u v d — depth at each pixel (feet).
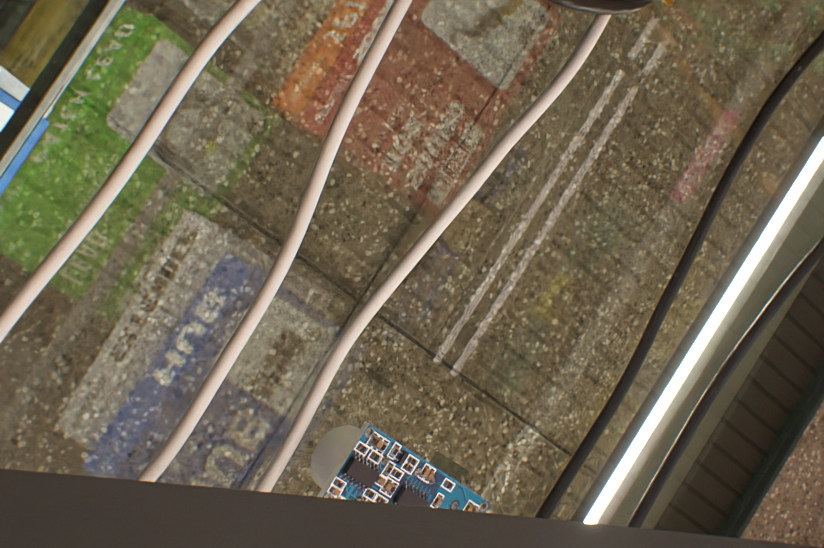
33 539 0.204
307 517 0.214
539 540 0.215
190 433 1.129
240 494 0.217
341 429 1.208
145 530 0.208
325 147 1.129
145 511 0.212
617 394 1.365
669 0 1.169
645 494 1.425
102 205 1.040
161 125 1.049
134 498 0.214
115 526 0.208
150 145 1.049
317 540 0.210
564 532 0.217
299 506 0.216
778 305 1.449
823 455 6.732
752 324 1.448
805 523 6.787
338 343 1.185
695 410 1.433
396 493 1.205
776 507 6.648
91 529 0.207
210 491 0.217
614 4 1.184
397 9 1.130
